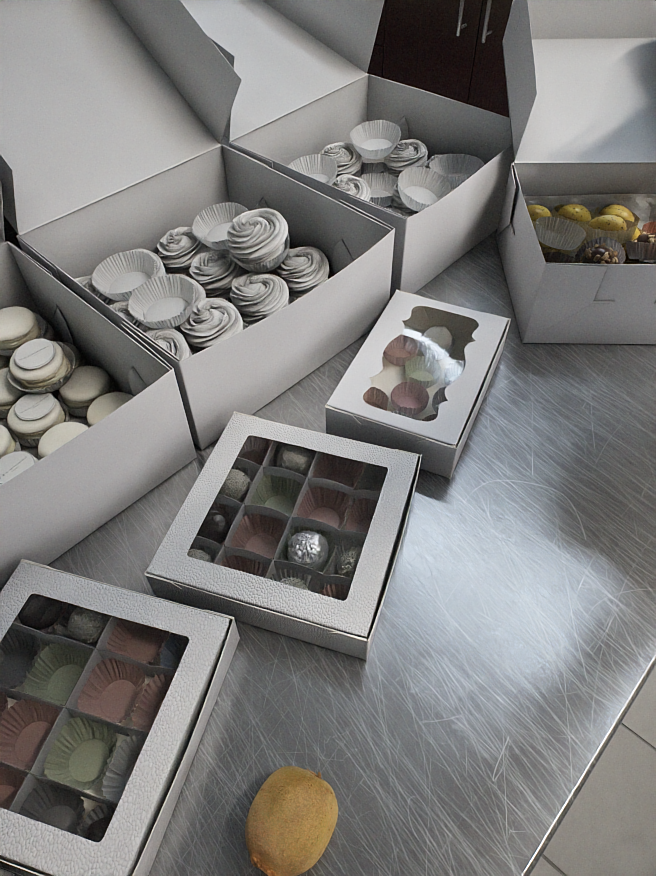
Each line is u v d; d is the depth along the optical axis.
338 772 0.401
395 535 0.471
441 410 0.540
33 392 0.575
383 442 0.551
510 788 0.394
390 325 0.613
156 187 0.693
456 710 0.424
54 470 0.446
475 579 0.486
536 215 0.706
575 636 0.455
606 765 1.219
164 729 0.385
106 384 0.592
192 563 0.459
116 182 0.663
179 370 0.500
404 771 0.401
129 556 0.505
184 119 0.714
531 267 0.627
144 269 0.667
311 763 0.405
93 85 0.685
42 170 0.638
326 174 0.789
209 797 0.394
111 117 0.682
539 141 0.716
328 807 0.359
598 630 0.458
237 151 0.713
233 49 0.831
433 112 0.824
